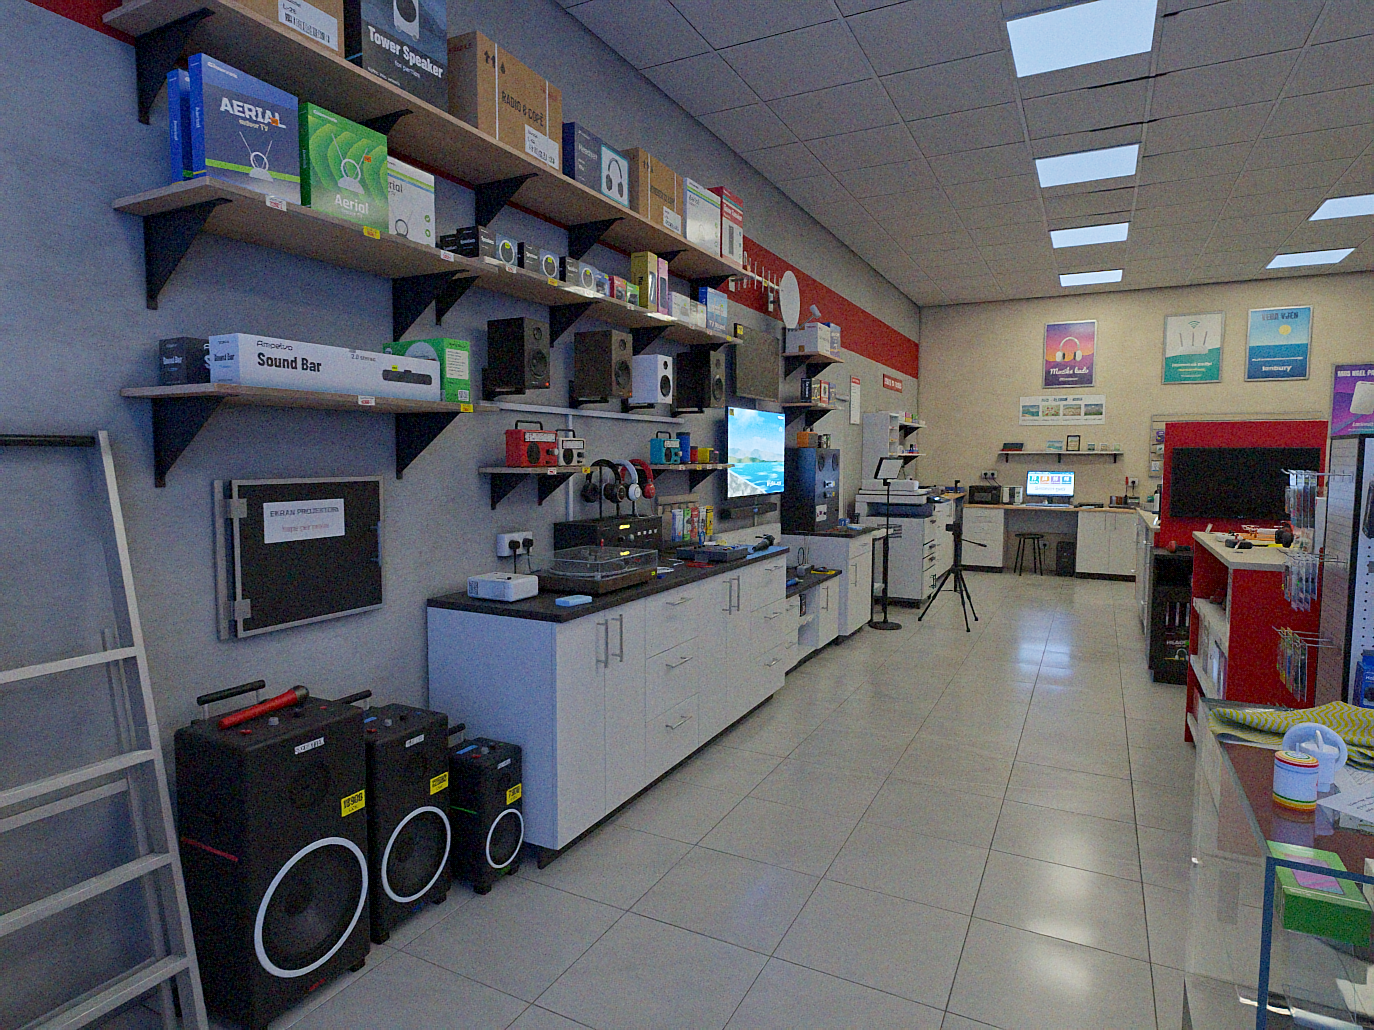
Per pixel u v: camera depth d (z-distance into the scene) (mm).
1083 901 2423
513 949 2179
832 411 6824
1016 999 1984
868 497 7157
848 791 3210
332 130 2017
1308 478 2282
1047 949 2186
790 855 2694
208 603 2077
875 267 7868
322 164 1996
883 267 7867
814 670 5012
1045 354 9309
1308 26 3437
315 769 1925
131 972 1722
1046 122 4437
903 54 3688
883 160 5014
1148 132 4567
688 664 3342
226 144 1773
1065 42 3553
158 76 1851
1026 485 9507
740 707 3862
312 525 2304
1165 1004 1968
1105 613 6858
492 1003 1964
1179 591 4645
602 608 2701
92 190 1804
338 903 2029
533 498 3260
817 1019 1912
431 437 2547
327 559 2354
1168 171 5191
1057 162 5006
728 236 4152
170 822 1768
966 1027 1886
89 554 1826
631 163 3315
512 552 3090
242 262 2124
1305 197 5704
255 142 1835
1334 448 2350
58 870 1795
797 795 3171
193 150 1747
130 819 1777
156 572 1959
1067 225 6417
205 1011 1763
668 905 2393
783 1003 1967
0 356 1665
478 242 2588
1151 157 4949
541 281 2831
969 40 3561
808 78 3925
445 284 2478
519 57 3080
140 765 1788
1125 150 4806
